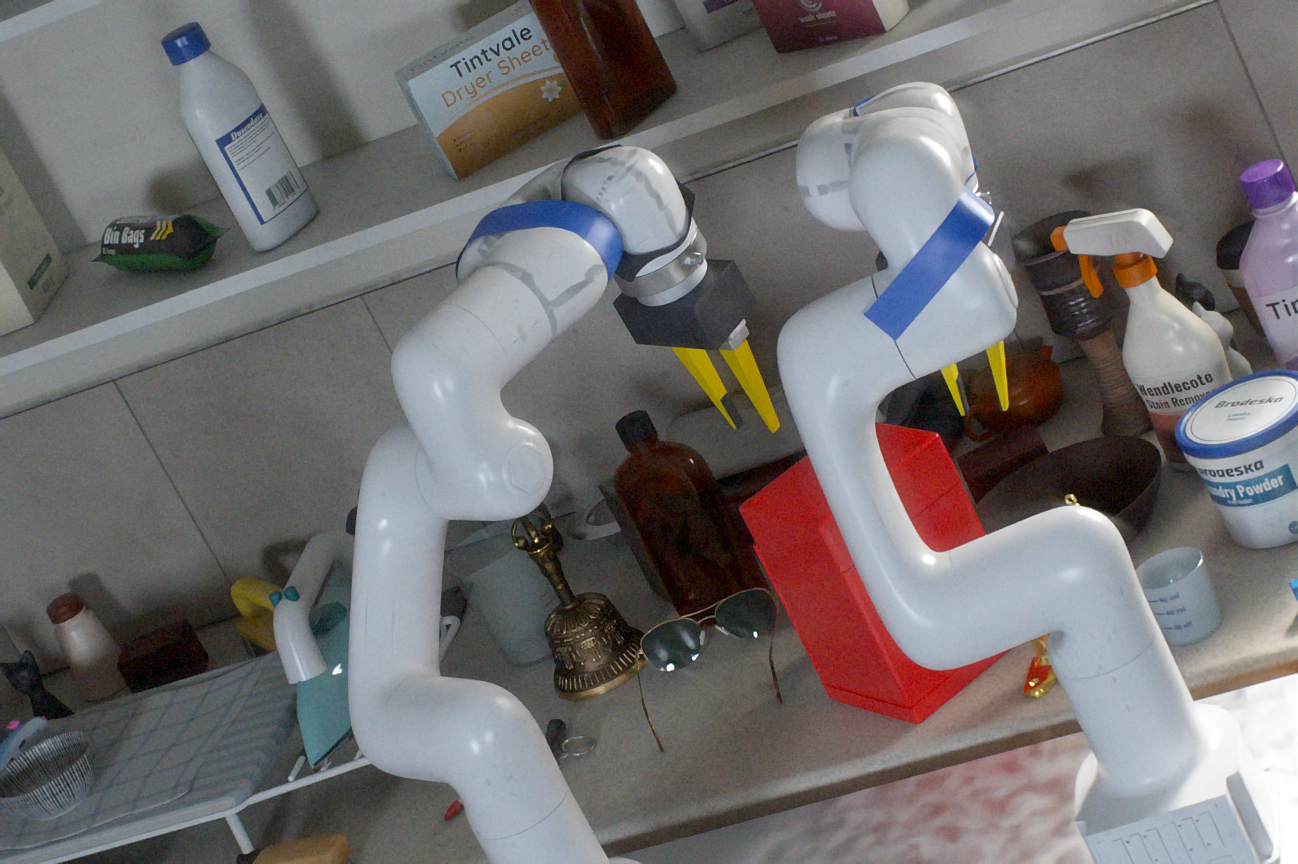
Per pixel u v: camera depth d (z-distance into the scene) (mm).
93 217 3619
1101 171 3317
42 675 3918
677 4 3242
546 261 2706
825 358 2495
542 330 2699
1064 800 2732
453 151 3242
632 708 3197
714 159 3418
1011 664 2953
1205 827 2506
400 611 2773
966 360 3448
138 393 3700
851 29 3087
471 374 2653
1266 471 2888
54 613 3753
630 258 2775
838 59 3066
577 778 3126
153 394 3696
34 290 3487
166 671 3699
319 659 3214
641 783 3064
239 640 3751
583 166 2792
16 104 3576
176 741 3374
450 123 3234
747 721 3076
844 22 3087
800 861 2831
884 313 2483
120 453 3742
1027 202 3351
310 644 3211
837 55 3077
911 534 2520
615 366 3546
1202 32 3227
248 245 3376
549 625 3263
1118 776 2551
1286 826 2564
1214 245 3326
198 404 3689
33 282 3491
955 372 2818
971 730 2888
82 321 3404
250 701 3380
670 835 3003
